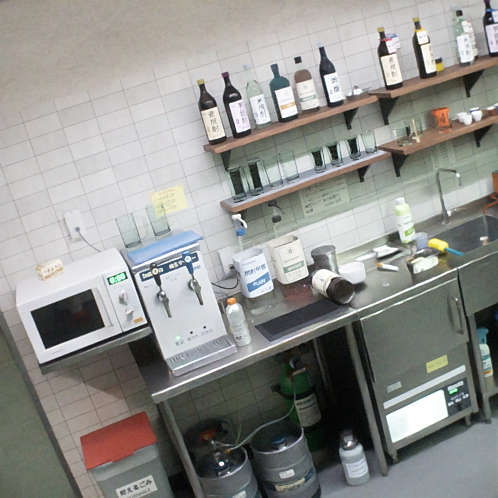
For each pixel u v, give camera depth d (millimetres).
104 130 2991
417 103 3444
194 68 3060
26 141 2896
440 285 2984
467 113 3548
